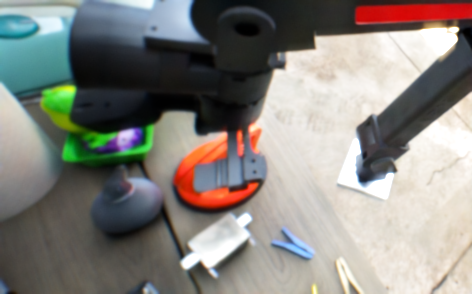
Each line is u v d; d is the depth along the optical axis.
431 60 2.190
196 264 0.373
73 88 0.344
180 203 0.404
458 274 1.298
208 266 0.357
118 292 0.331
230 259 0.391
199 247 0.363
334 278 0.430
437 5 0.240
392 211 1.339
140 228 0.371
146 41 0.186
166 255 0.366
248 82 0.235
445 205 1.482
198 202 0.400
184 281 0.359
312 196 0.486
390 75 1.890
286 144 0.520
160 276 0.353
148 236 0.370
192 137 0.460
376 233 1.248
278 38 0.208
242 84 0.234
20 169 0.311
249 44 0.196
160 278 0.352
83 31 0.177
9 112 0.287
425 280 1.221
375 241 1.227
